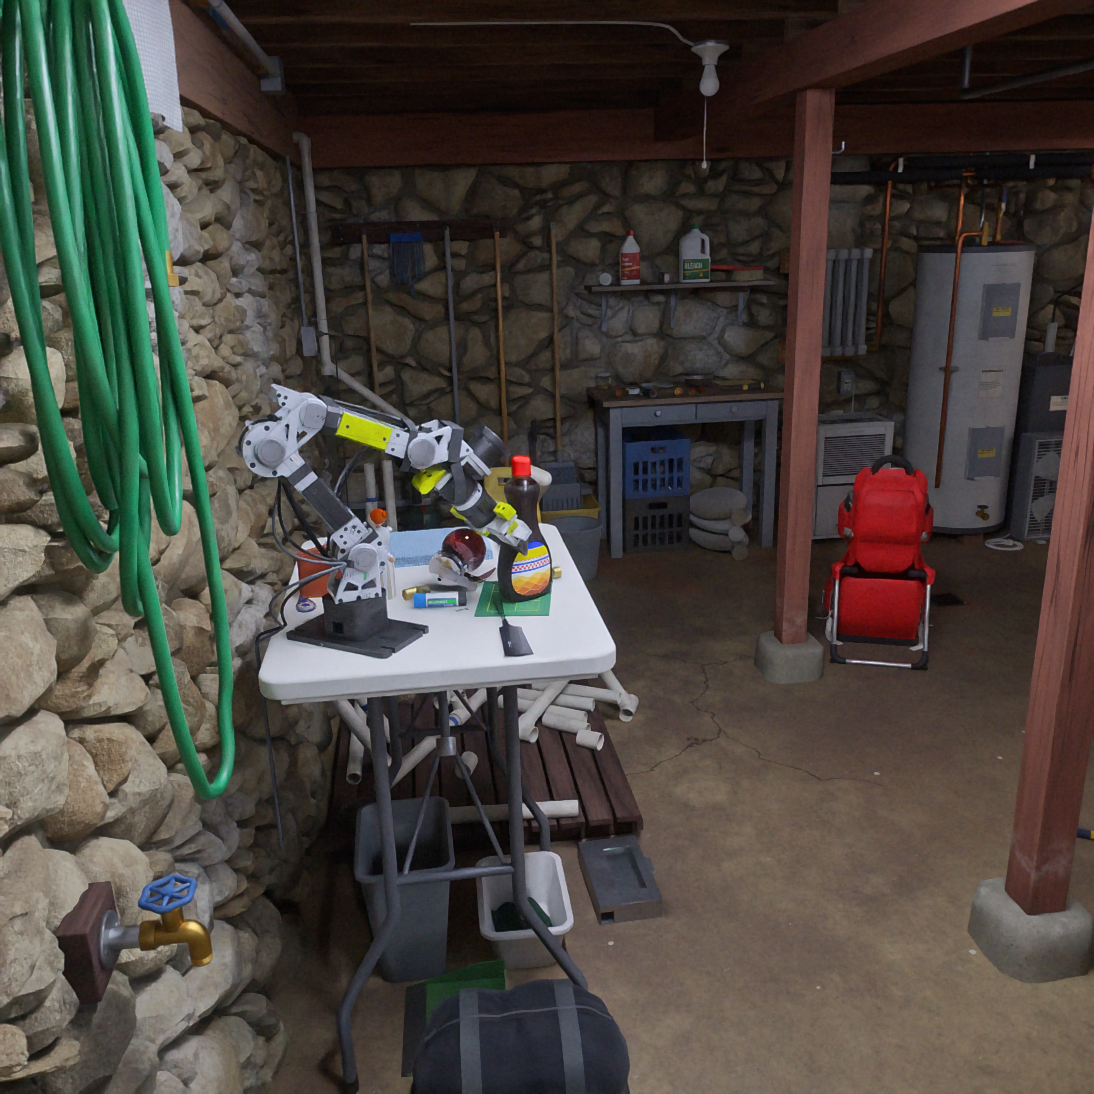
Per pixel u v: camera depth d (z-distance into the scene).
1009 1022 2.012
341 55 3.607
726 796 2.835
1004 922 2.130
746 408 4.749
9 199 1.086
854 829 2.663
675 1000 2.097
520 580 1.787
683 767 2.993
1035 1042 1.962
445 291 4.842
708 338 5.135
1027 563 4.630
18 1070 1.009
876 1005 2.067
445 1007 1.747
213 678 2.041
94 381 1.143
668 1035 2.008
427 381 4.945
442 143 4.621
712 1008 2.073
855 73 2.713
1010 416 4.781
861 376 5.281
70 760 1.300
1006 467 4.872
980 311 4.578
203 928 1.223
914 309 4.871
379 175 4.644
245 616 2.382
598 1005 1.761
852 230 5.064
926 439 4.868
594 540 4.543
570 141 4.691
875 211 5.006
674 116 4.351
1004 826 2.654
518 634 1.651
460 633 1.681
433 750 2.957
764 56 3.240
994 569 4.566
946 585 4.389
